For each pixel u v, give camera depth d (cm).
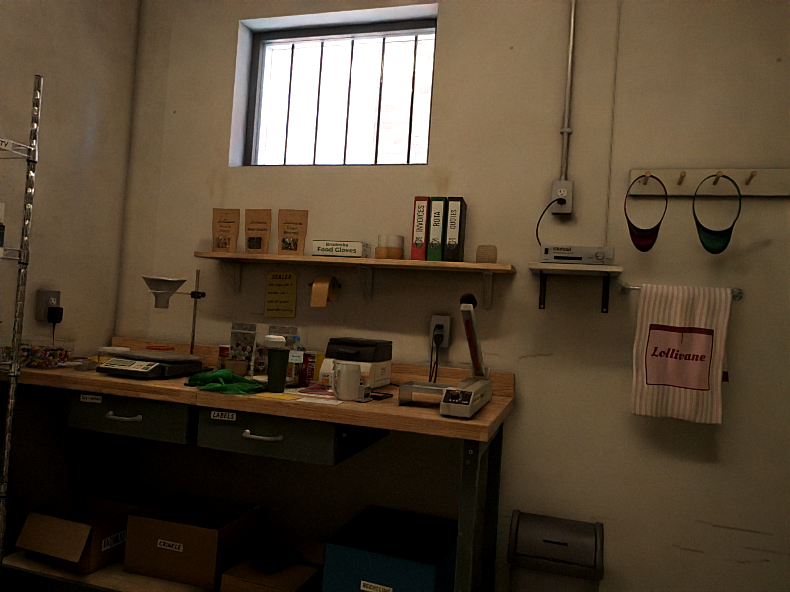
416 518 217.0
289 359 204.8
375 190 244.7
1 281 222.2
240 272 260.1
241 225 261.7
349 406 176.1
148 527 211.8
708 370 198.4
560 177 221.8
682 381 200.1
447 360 233.0
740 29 208.9
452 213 217.2
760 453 201.3
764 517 200.1
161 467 267.7
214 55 269.6
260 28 273.4
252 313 258.2
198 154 269.6
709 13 211.9
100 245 266.8
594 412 216.8
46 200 238.8
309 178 253.4
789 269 201.3
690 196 211.0
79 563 210.7
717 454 204.9
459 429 162.3
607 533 213.7
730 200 207.3
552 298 222.8
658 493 209.6
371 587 179.7
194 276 267.3
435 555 214.1
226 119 266.3
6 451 186.5
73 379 199.8
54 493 250.5
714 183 205.9
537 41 228.7
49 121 238.1
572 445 218.4
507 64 231.6
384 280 241.8
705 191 207.8
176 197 271.9
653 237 206.9
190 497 241.3
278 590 193.3
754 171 196.6
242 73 271.6
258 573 202.3
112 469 268.7
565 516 218.0
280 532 249.8
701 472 206.0
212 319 263.7
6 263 223.7
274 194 257.8
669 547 207.8
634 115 217.5
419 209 220.8
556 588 190.1
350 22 261.9
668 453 209.2
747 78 207.5
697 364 198.9
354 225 246.6
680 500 207.5
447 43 238.8
